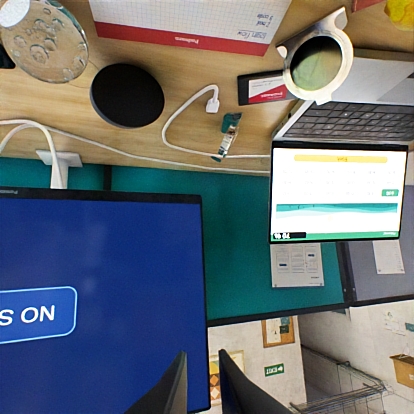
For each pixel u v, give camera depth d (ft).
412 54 1.150
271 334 11.033
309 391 15.589
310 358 16.831
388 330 12.053
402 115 1.586
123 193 1.396
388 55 1.126
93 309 1.232
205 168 2.463
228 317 2.450
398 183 2.058
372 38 1.071
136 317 1.287
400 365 10.817
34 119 1.544
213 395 9.746
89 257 1.275
